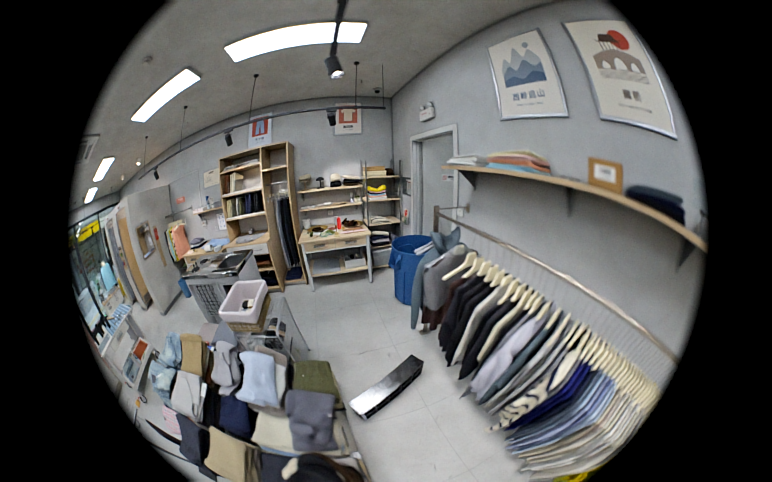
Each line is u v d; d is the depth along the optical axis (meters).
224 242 2.158
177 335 0.460
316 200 2.837
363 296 2.509
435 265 1.134
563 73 0.322
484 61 0.810
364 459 0.460
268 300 1.137
